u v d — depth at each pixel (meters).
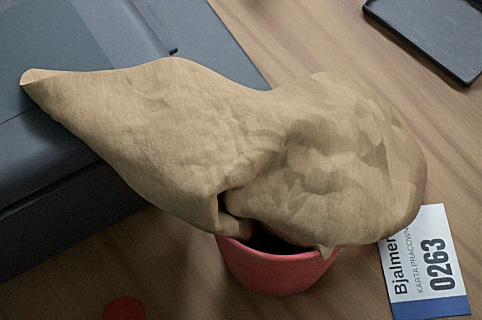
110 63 0.809
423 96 0.958
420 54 0.976
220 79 0.809
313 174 0.784
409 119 0.947
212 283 0.877
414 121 0.946
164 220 0.903
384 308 0.865
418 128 0.942
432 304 0.865
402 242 0.890
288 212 0.776
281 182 0.782
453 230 0.896
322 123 0.791
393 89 0.961
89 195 0.837
